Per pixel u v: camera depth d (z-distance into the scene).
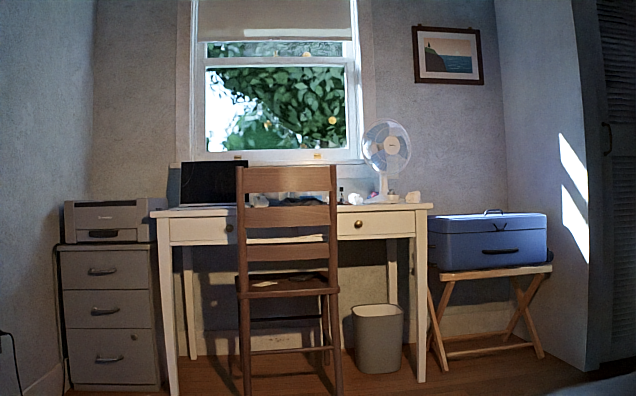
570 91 1.751
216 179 1.914
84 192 1.993
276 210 1.539
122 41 2.121
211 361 2.051
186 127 2.137
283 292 1.577
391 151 1.827
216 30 2.189
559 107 1.838
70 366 1.626
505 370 1.788
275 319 1.945
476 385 1.664
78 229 1.666
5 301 1.288
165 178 2.139
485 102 2.329
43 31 1.559
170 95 2.146
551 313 1.927
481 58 2.306
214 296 2.158
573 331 1.757
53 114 1.677
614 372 1.622
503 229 1.806
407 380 1.768
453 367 1.875
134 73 2.127
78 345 1.632
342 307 2.228
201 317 2.149
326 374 1.875
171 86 2.147
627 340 1.728
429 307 1.995
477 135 2.321
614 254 1.729
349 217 1.712
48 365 1.530
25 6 1.409
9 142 1.351
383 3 2.274
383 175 1.889
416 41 2.266
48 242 1.617
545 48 1.906
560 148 1.849
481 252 1.806
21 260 1.408
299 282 1.727
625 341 1.727
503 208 2.332
